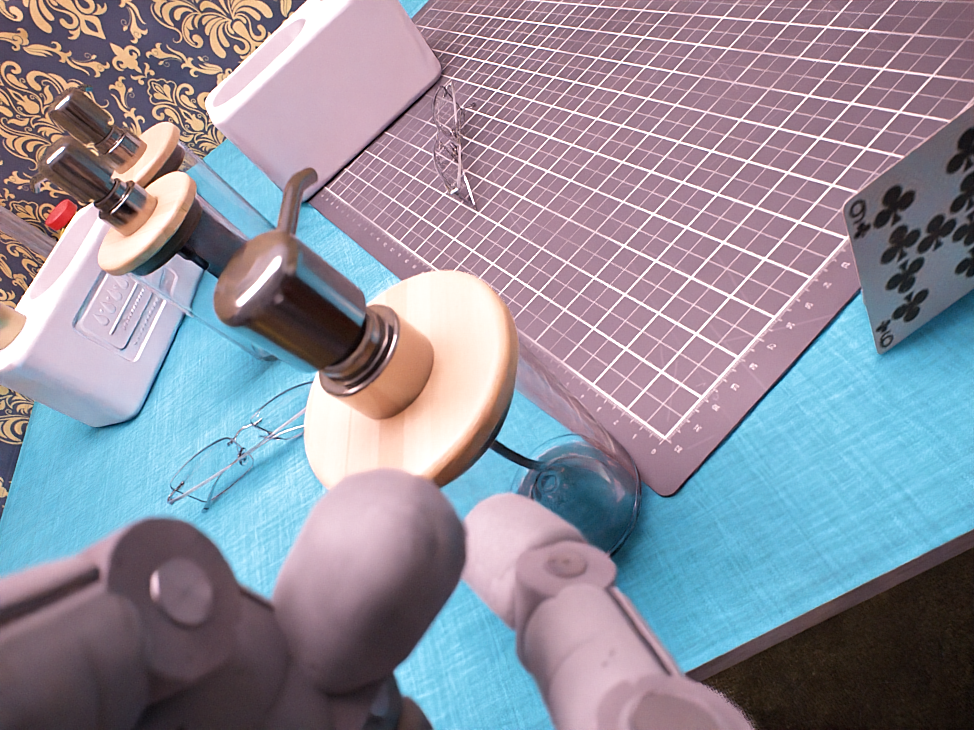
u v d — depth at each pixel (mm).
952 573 846
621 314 335
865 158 307
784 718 858
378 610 69
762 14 400
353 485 74
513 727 258
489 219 436
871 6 356
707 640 238
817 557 234
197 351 561
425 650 296
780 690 877
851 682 841
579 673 79
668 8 456
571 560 100
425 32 656
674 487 272
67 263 581
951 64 309
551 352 346
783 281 296
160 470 492
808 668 873
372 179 552
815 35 367
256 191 677
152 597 60
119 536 61
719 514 259
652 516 273
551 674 83
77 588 54
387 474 77
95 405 530
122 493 504
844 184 306
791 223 310
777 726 858
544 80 491
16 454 640
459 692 277
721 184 345
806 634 894
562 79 479
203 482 414
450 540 74
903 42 331
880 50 336
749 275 307
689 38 425
